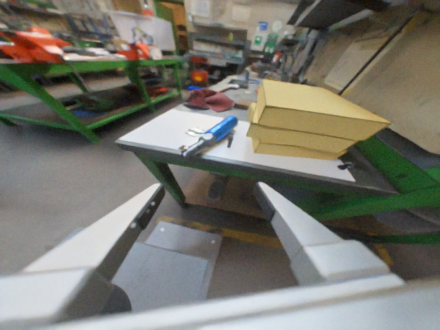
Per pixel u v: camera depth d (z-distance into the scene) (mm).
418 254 875
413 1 335
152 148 277
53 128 1485
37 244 693
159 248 254
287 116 211
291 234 58
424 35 286
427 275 787
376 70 378
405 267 807
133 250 247
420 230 931
